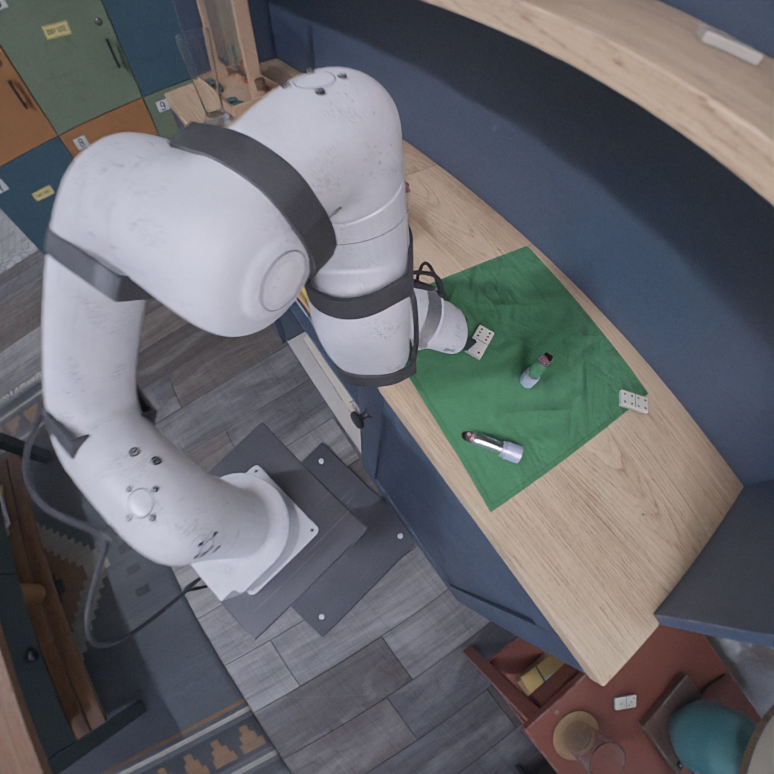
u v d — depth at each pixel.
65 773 0.780
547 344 0.500
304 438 1.321
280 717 0.933
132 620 1.023
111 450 0.229
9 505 1.020
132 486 0.219
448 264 0.555
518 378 0.477
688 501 0.409
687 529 0.394
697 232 0.336
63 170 1.224
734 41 0.163
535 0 0.165
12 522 0.997
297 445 1.310
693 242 0.346
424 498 0.666
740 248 0.301
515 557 0.387
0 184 1.085
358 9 0.552
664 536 0.392
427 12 0.449
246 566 0.386
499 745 0.901
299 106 0.138
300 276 0.168
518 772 0.838
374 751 0.897
